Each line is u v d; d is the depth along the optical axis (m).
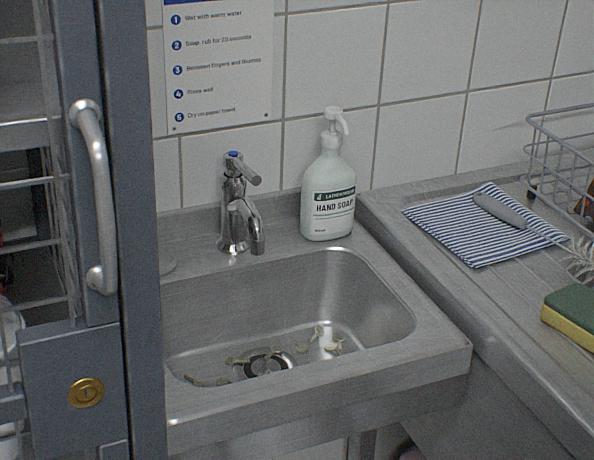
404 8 1.271
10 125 0.623
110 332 0.700
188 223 1.287
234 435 1.034
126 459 0.772
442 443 1.277
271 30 1.203
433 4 1.287
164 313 1.232
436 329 1.142
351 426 1.110
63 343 0.688
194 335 1.268
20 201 1.192
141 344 0.718
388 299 1.224
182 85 1.191
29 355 0.681
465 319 1.146
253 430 1.043
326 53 1.257
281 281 1.290
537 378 1.029
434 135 1.406
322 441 1.102
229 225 1.256
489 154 1.470
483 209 1.349
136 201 0.652
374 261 1.269
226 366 1.256
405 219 1.317
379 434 1.710
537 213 1.356
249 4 1.172
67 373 0.703
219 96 1.220
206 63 1.189
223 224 1.262
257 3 1.176
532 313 1.143
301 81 1.263
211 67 1.194
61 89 0.593
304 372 1.064
